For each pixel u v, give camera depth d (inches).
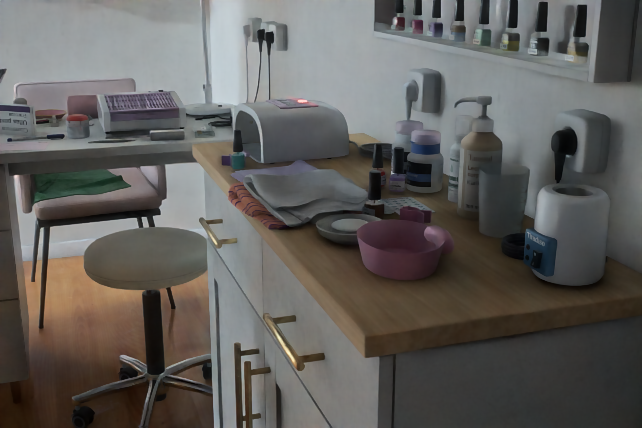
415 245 43.60
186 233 90.01
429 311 36.39
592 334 38.42
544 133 48.97
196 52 140.31
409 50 65.69
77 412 89.19
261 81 110.65
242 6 116.84
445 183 57.69
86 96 103.27
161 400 92.00
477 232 47.15
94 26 133.85
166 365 104.16
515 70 51.32
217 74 137.68
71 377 101.07
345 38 79.05
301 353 46.56
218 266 68.34
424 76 60.66
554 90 47.62
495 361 37.01
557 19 46.32
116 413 93.01
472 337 35.83
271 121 62.81
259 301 55.28
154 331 89.37
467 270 41.28
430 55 62.26
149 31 136.85
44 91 124.44
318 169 58.82
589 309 37.53
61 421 91.35
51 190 115.64
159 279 81.88
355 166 62.47
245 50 117.56
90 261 83.58
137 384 90.81
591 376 39.13
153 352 90.07
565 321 37.27
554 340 37.78
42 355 106.72
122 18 134.90
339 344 39.93
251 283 57.09
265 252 52.42
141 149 88.73
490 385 37.30
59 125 98.94
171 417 92.22
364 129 76.55
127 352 107.61
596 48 40.16
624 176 42.51
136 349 108.46
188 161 100.85
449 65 59.52
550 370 38.20
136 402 95.35
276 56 102.55
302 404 47.40
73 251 142.70
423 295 38.15
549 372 38.22
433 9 57.87
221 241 59.83
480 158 48.09
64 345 109.53
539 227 39.18
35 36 131.40
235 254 61.32
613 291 38.68
